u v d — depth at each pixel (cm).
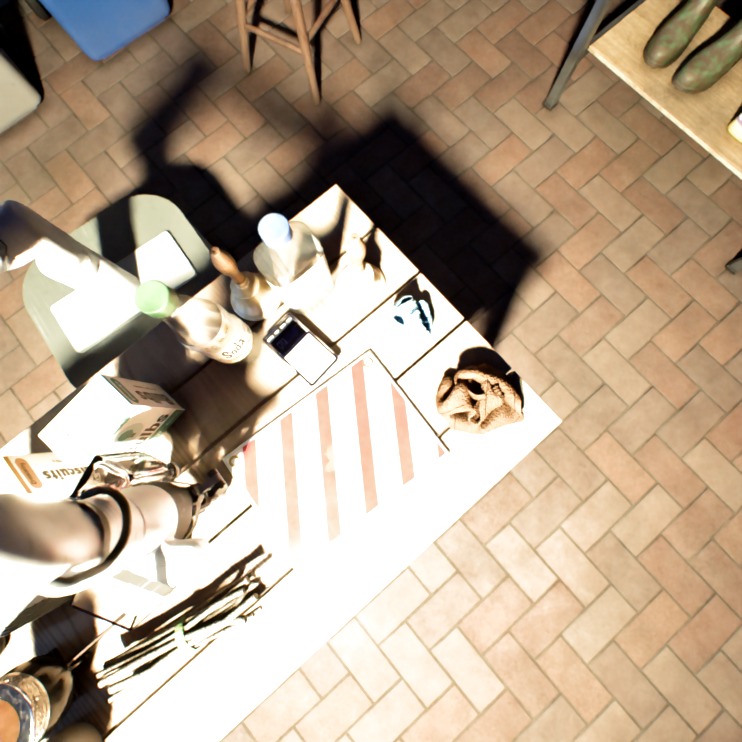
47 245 67.5
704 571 108.8
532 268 126.0
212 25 146.0
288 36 144.0
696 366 118.8
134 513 33.6
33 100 136.7
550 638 106.9
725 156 109.2
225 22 145.7
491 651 106.7
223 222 131.7
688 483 113.0
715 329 120.7
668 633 106.3
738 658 104.9
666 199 128.6
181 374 59.2
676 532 110.8
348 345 59.3
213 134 137.5
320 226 62.9
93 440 44.8
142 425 51.0
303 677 106.8
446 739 103.4
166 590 36.0
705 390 117.5
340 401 57.2
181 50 144.1
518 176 131.5
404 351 58.9
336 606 53.0
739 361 118.7
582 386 118.7
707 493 112.4
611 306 122.8
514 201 130.0
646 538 110.7
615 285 124.0
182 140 137.4
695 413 116.4
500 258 126.7
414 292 60.5
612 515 112.0
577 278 124.7
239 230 130.8
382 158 134.1
